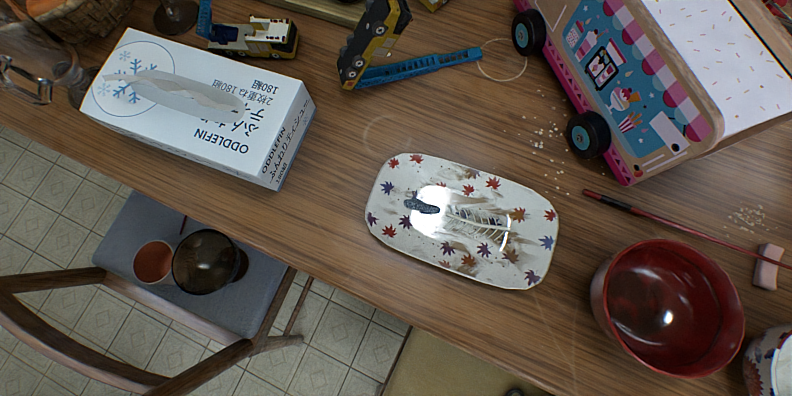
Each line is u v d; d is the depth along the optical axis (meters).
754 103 0.270
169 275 0.612
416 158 0.403
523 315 0.367
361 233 0.401
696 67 0.281
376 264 0.391
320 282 1.113
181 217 0.718
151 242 0.627
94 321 1.125
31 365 1.101
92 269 0.705
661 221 0.376
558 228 0.371
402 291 0.381
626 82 0.322
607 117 0.361
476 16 0.469
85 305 1.140
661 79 0.287
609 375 0.348
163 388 0.458
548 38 0.408
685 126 0.281
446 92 0.442
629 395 0.342
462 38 0.461
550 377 0.351
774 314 0.353
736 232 0.376
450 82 0.445
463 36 0.462
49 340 0.501
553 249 0.365
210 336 0.684
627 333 0.343
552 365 0.353
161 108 0.386
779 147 0.397
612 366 0.350
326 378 1.038
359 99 0.447
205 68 0.397
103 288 1.152
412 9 0.478
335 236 0.402
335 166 0.425
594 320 0.362
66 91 0.478
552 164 0.409
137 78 0.348
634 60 0.305
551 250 0.365
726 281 0.305
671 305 0.347
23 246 1.208
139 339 1.101
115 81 0.399
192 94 0.334
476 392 0.600
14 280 0.570
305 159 0.430
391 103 0.443
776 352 0.292
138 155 0.445
